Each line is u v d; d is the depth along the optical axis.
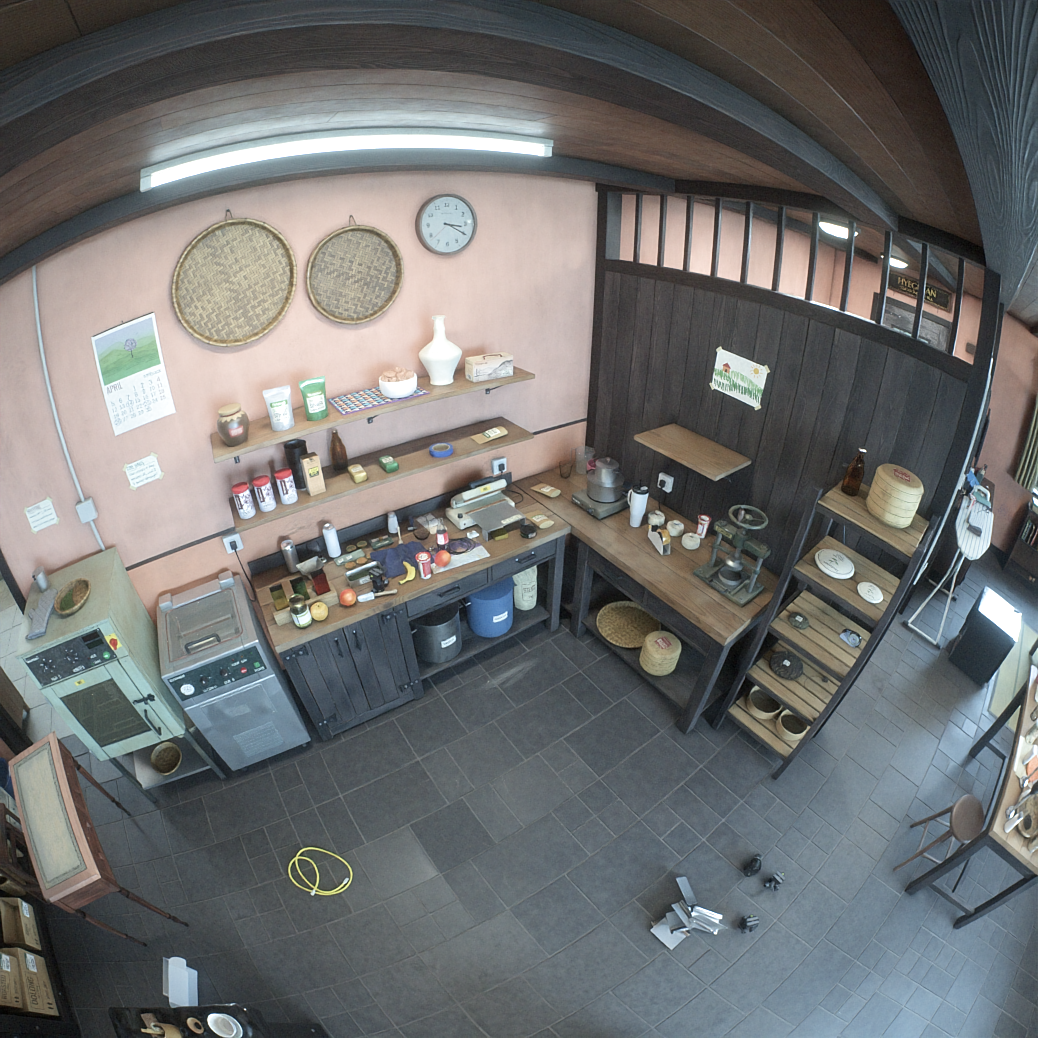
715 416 2.274
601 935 1.474
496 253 2.194
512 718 2.482
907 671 2.506
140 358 1.457
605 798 2.070
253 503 1.931
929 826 1.519
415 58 0.376
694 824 1.907
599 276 2.567
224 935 1.242
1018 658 2.296
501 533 2.487
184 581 1.986
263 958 1.202
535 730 2.417
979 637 2.232
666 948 1.383
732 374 2.102
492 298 2.309
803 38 0.251
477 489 2.536
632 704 2.548
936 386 1.293
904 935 0.998
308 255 1.702
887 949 0.979
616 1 0.289
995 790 1.368
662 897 1.606
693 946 1.367
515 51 0.374
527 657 2.847
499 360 2.215
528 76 0.471
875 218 1.085
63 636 1.179
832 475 1.829
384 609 2.094
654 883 1.673
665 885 1.656
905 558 1.294
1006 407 3.010
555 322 2.601
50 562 1.465
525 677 2.720
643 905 1.583
